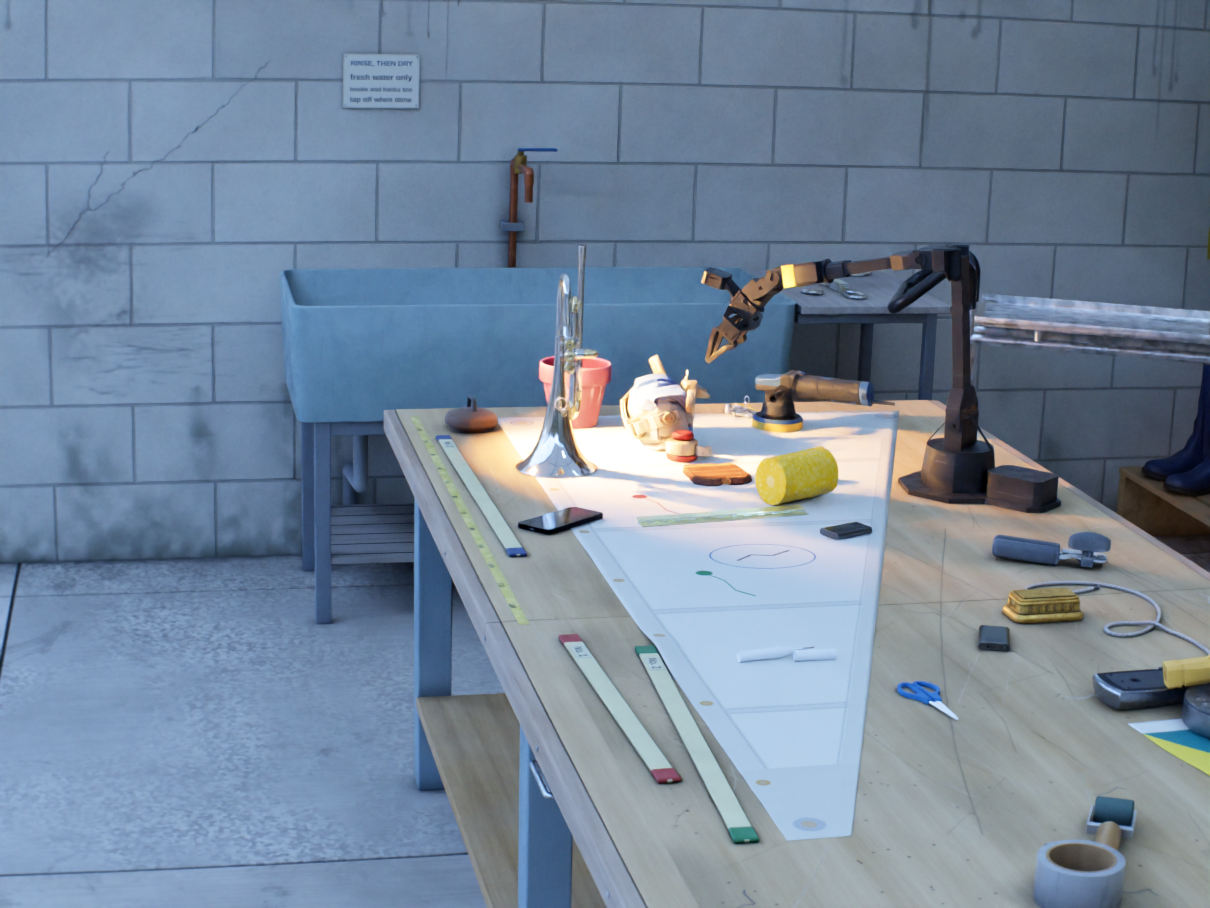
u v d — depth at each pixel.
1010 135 6.203
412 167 5.761
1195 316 5.141
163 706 4.753
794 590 3.224
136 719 4.665
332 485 5.918
